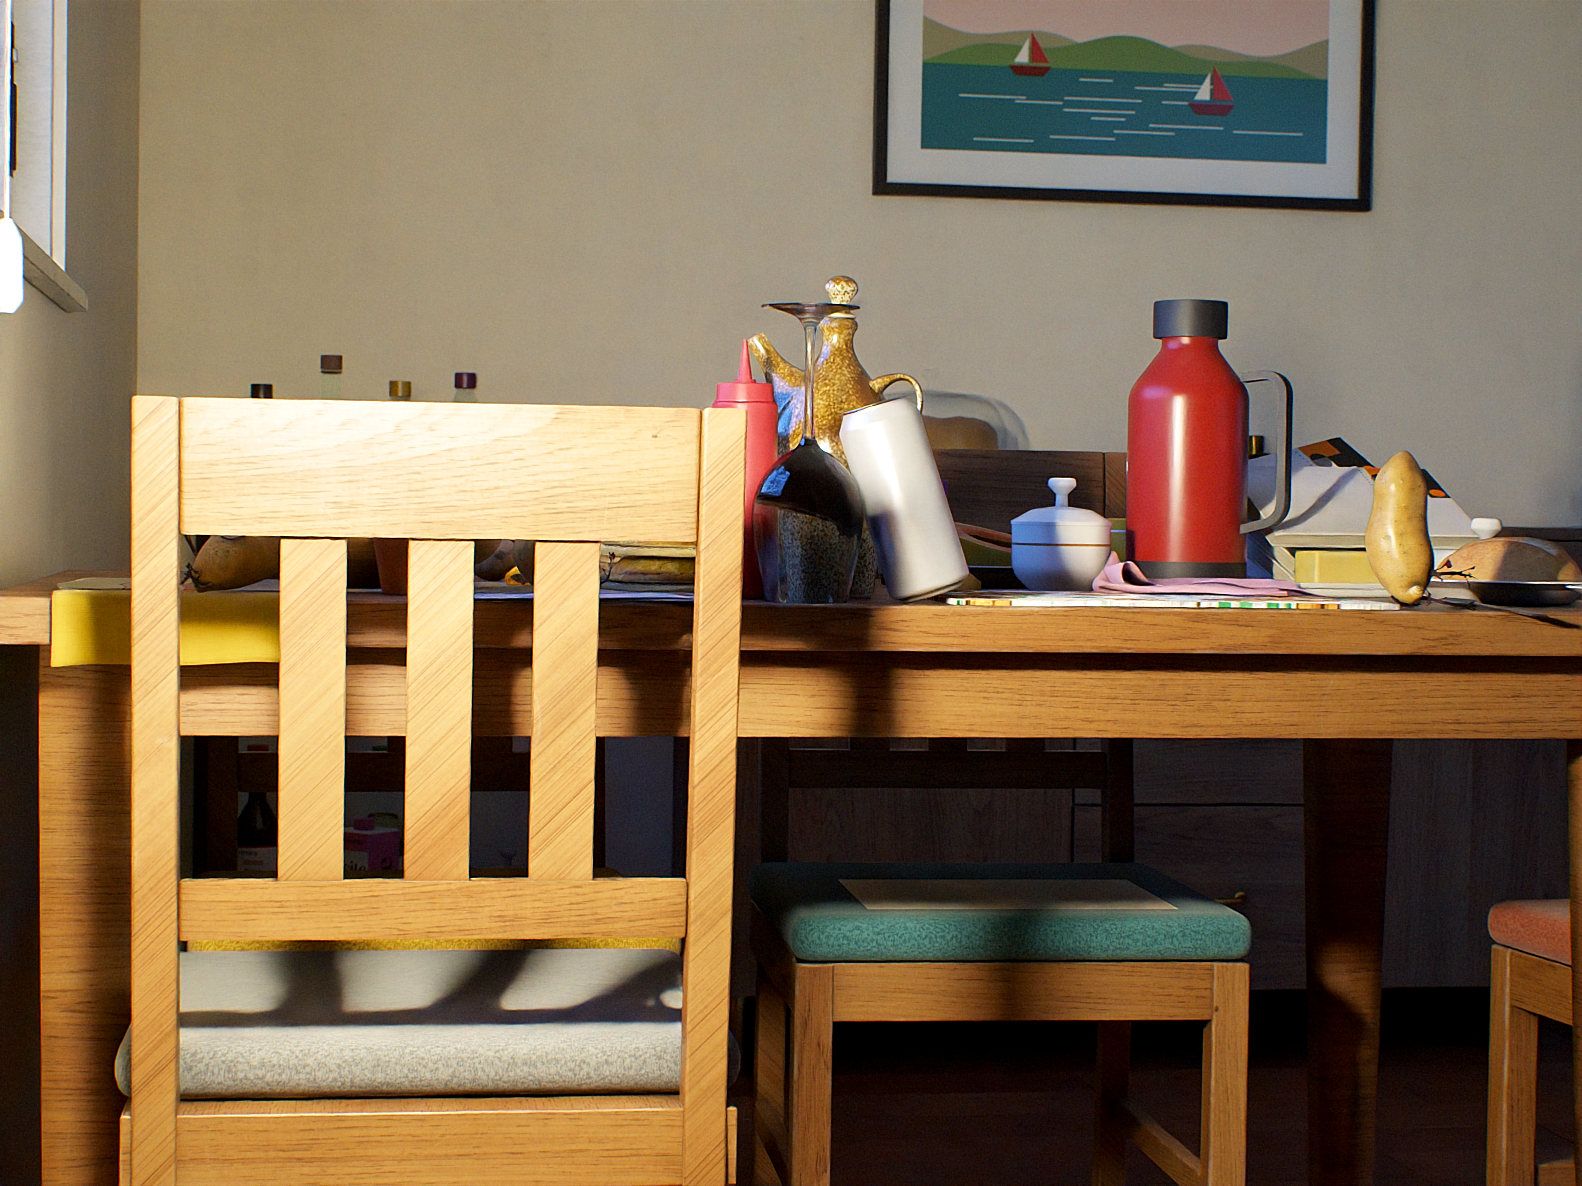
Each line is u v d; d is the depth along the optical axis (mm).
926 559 2233
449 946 2532
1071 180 4681
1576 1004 2410
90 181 3416
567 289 4565
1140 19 4692
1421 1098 4114
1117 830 3091
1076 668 2275
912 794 4255
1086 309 4710
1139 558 2644
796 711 2238
